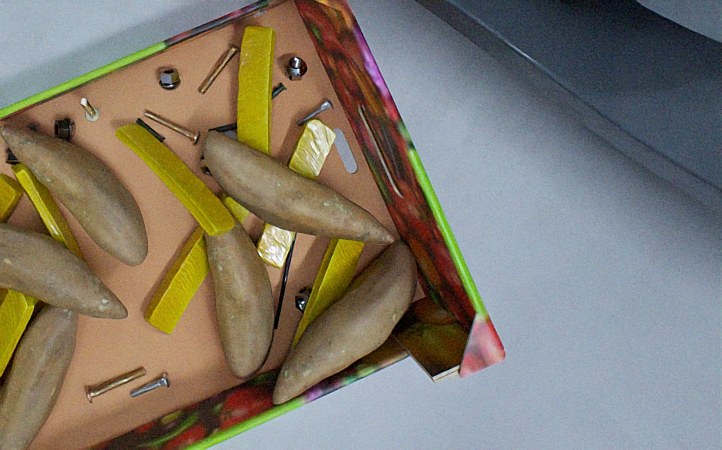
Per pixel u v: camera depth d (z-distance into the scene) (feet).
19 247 1.834
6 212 2.025
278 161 1.932
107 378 2.011
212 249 1.905
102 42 2.175
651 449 2.006
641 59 1.382
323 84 2.146
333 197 1.877
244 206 1.916
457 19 1.452
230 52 2.125
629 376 2.027
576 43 1.387
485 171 2.112
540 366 2.025
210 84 2.126
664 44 1.387
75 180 1.934
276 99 2.139
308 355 1.766
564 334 2.038
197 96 2.140
